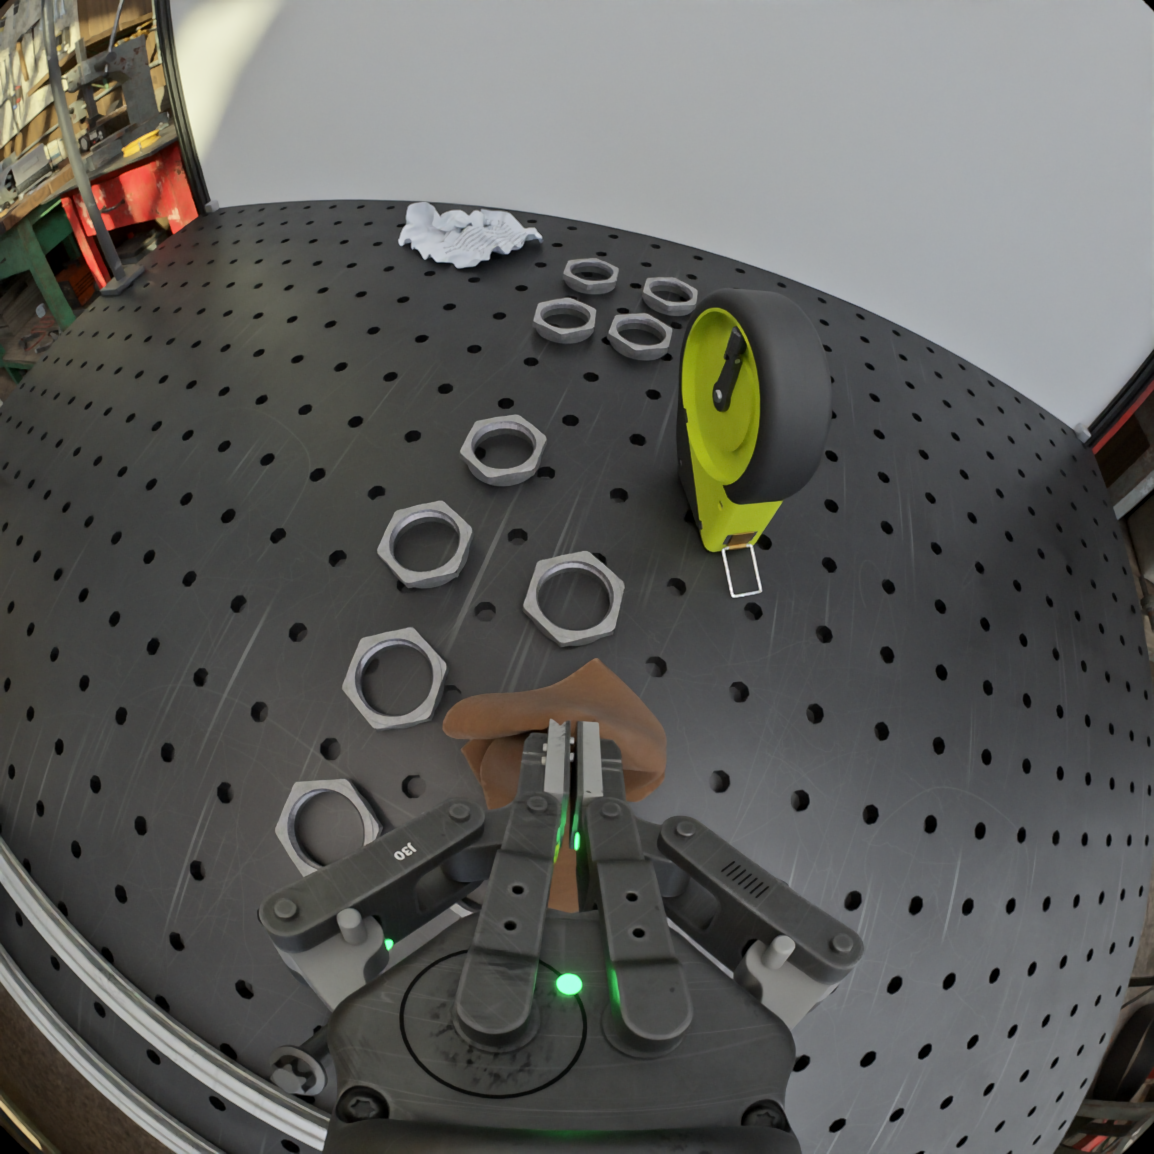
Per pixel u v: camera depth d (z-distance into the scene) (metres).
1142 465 0.562
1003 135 0.247
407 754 0.248
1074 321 0.363
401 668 0.270
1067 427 0.473
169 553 0.288
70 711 0.225
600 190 0.491
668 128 0.402
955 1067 0.151
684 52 0.319
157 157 0.572
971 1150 0.096
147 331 0.411
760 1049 0.058
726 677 0.282
